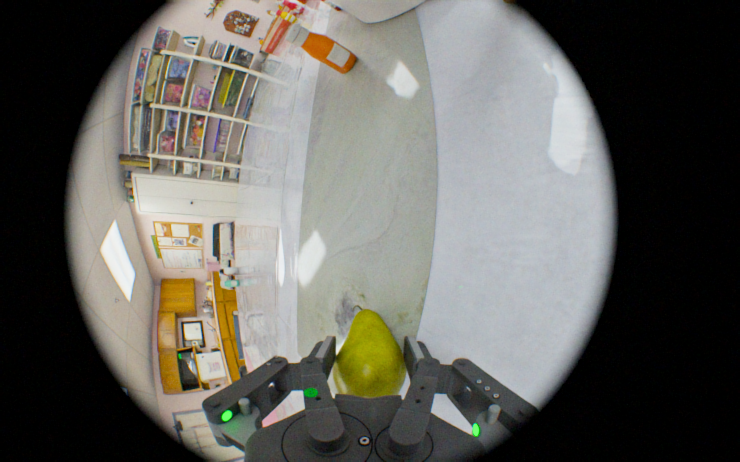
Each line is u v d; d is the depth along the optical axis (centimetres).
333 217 22.1
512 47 6.5
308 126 29.4
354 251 19.0
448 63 10.9
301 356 27.8
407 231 14.3
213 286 305.0
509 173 8.5
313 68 30.8
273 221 39.7
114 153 109.9
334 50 17.7
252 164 65.3
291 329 31.2
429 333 11.9
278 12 48.1
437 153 12.5
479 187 10.1
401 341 13.5
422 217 13.3
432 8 10.8
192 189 195.4
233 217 255.5
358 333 12.8
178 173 180.9
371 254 17.1
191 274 311.0
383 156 16.5
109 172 106.7
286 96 41.8
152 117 119.4
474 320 9.4
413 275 13.5
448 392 6.5
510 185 8.4
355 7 14.5
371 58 17.9
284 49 56.4
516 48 6.3
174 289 272.9
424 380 6.0
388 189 16.0
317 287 24.1
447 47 10.7
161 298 241.0
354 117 20.0
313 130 27.6
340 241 20.8
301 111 32.6
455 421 7.9
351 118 20.4
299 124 32.6
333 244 21.8
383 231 16.2
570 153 5.2
